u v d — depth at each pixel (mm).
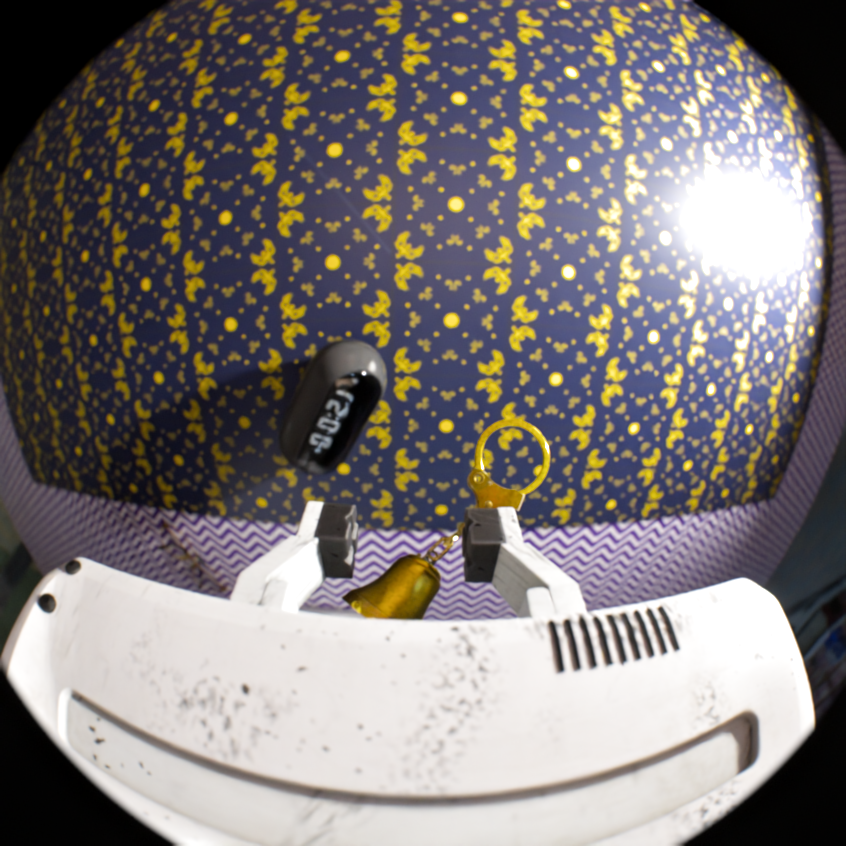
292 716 50
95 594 61
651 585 560
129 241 306
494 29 227
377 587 111
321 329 365
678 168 287
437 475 440
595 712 51
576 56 237
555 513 470
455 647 66
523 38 231
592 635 67
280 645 63
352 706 54
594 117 271
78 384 375
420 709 54
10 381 360
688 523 499
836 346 368
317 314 358
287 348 372
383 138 286
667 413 413
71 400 384
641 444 430
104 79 187
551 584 88
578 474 445
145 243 310
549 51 237
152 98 228
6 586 878
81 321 338
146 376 377
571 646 65
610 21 204
